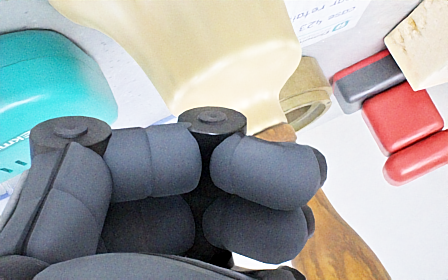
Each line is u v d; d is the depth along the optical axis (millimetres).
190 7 224
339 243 219
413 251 598
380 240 601
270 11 231
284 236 132
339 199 609
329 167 615
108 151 124
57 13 267
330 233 221
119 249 135
